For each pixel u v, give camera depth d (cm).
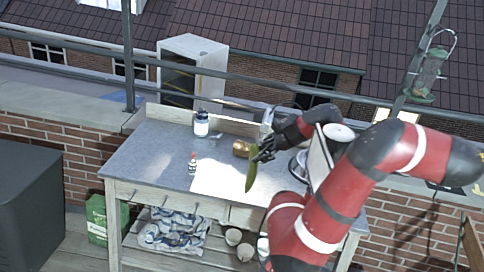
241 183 154.4
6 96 214.6
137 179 148.8
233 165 165.0
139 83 411.5
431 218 196.5
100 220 211.3
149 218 207.5
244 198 146.3
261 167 166.3
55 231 212.3
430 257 209.2
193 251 185.5
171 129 185.9
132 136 175.9
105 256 218.0
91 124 203.8
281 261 87.1
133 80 208.7
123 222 208.6
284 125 114.8
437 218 195.8
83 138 212.9
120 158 159.7
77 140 214.4
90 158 219.5
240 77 193.7
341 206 74.6
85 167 223.8
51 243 211.5
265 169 165.4
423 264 212.6
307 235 80.7
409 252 210.3
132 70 204.8
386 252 213.5
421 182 189.7
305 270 84.1
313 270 84.4
